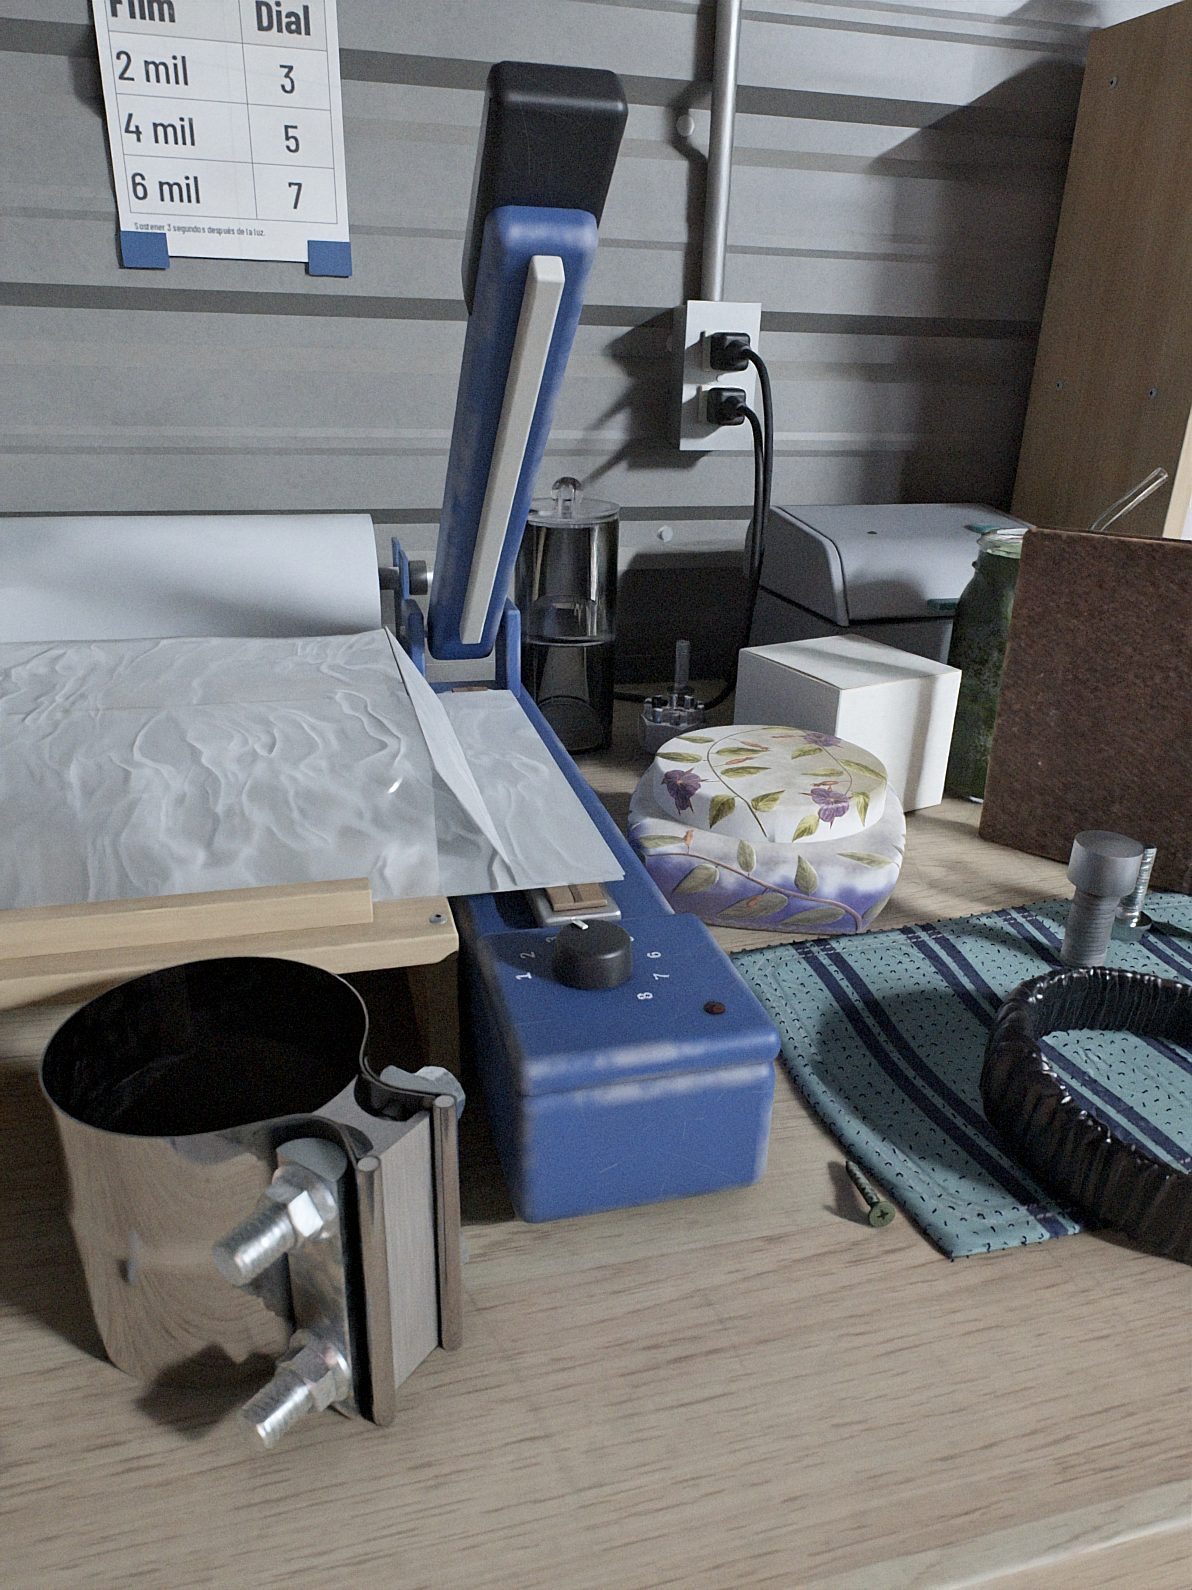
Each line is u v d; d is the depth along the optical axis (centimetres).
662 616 97.6
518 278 42.0
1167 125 78.4
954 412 97.4
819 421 94.5
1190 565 57.2
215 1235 29.9
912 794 71.8
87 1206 30.2
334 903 41.1
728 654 100.6
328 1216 28.0
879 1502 29.5
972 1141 42.5
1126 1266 37.3
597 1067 34.8
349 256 80.4
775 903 55.3
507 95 36.7
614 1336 34.1
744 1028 36.3
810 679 67.5
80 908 39.3
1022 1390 32.8
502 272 41.7
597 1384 32.5
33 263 76.1
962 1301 35.7
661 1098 35.9
